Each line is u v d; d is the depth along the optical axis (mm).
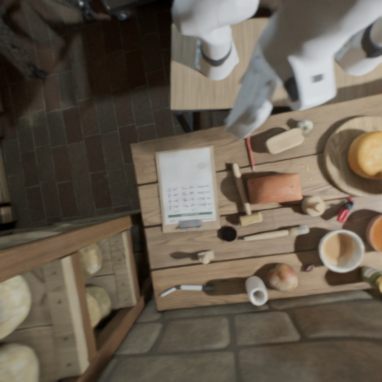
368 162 752
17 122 1972
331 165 830
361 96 967
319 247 821
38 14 1926
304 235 869
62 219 1933
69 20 1895
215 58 900
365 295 812
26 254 463
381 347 599
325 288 862
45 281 569
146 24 1812
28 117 1957
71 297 569
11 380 516
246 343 672
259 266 892
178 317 883
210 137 908
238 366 591
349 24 241
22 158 1971
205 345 692
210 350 671
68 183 1919
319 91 313
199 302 925
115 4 1685
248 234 896
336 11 233
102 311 846
